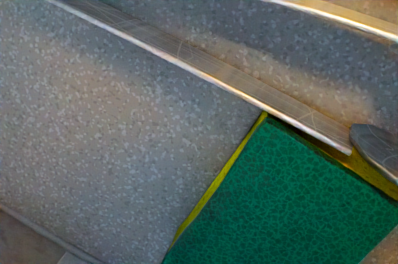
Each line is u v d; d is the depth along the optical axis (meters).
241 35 0.168
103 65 0.188
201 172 0.196
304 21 0.160
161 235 0.217
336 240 0.165
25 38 0.193
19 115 0.211
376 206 0.155
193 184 0.200
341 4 0.154
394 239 0.185
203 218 0.176
